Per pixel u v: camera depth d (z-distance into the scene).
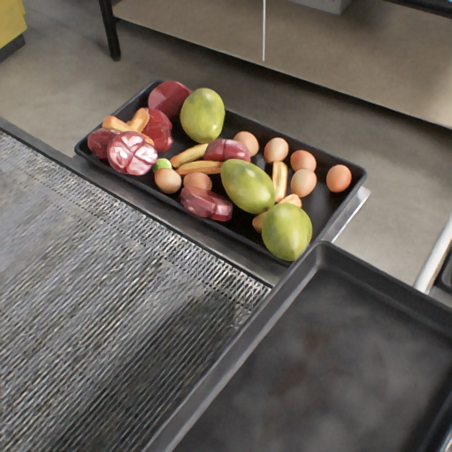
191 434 0.730
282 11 2.656
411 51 2.443
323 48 2.475
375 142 2.449
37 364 0.999
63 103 2.667
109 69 2.812
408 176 2.325
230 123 1.254
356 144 2.445
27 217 1.201
